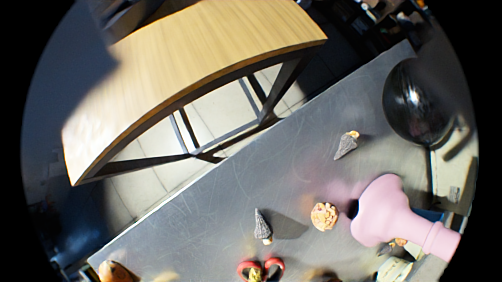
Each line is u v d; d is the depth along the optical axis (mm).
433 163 169
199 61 151
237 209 175
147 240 172
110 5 71
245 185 175
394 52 179
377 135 180
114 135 149
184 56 150
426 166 190
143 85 149
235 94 1021
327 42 1032
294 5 152
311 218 169
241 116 1027
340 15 893
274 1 150
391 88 126
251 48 152
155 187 1018
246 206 176
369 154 180
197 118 1017
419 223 82
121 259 171
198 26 148
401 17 382
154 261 174
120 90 147
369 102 178
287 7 151
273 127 174
